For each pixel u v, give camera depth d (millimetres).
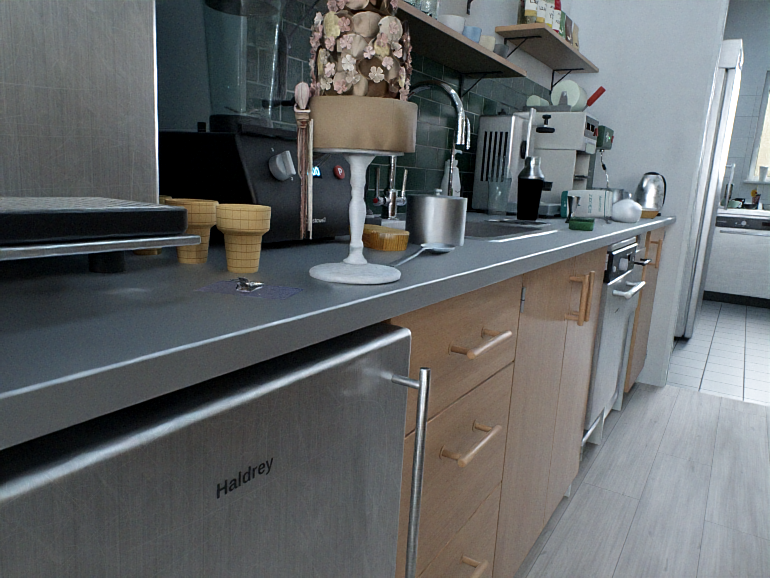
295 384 494
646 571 1610
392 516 691
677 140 2945
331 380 538
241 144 828
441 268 787
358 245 670
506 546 1315
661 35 2921
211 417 417
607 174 2922
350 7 600
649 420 2667
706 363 3623
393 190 1569
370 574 664
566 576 1568
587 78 3125
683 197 2964
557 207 2171
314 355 541
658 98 2964
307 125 622
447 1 1970
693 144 2911
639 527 1817
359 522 624
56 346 370
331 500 570
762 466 2283
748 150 5907
